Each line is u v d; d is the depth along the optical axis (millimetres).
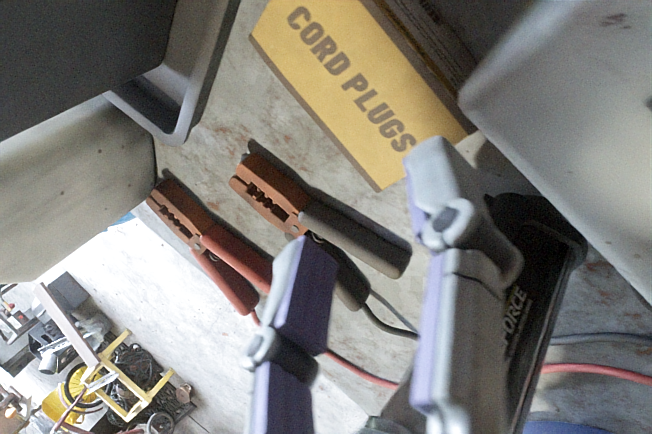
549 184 135
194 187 432
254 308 493
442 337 77
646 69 110
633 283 141
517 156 135
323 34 237
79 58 280
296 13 238
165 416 3478
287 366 120
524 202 267
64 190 354
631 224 130
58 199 352
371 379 455
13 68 244
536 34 118
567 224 265
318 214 354
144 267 2454
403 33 220
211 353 2623
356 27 227
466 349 76
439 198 105
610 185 127
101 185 385
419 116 237
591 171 128
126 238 2381
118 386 2871
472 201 104
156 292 2539
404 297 383
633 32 107
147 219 496
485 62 134
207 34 296
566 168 130
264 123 353
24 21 231
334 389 2237
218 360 2629
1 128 265
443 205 102
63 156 346
